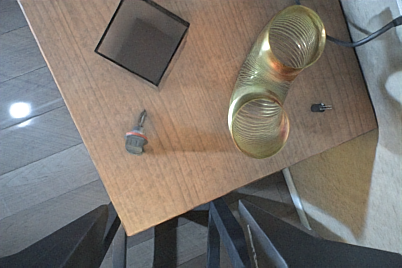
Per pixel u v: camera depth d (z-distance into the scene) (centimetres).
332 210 70.7
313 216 85.9
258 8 38.0
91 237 10.0
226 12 37.5
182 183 38.8
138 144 34.1
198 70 37.7
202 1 37.0
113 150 37.2
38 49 82.2
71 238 9.0
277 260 8.2
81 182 87.3
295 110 40.1
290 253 8.1
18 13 80.6
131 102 36.9
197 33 37.2
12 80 82.0
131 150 36.0
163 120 37.7
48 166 85.5
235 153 39.4
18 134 83.6
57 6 34.7
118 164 37.4
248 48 38.3
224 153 39.2
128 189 37.9
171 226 92.4
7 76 81.8
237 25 37.9
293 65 39.4
